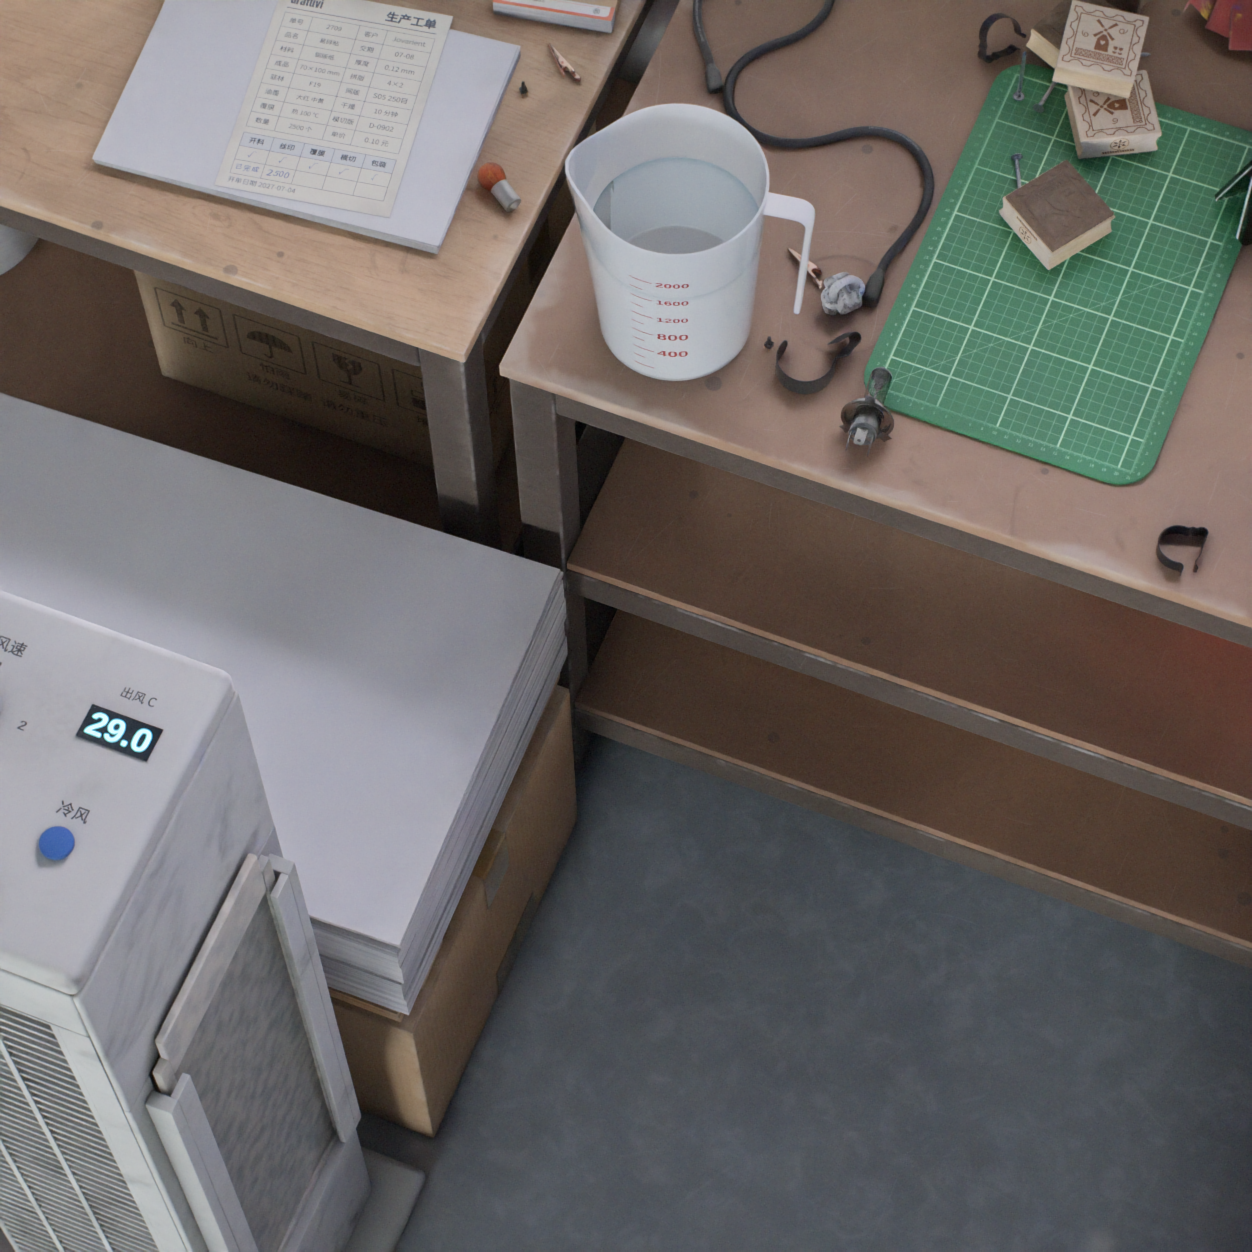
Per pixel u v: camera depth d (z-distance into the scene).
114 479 2.806
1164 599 2.483
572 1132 3.046
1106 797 3.026
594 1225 3.004
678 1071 3.073
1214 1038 3.083
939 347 2.560
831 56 2.699
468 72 2.683
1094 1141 3.037
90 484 2.804
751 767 3.051
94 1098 2.161
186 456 2.816
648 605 2.835
